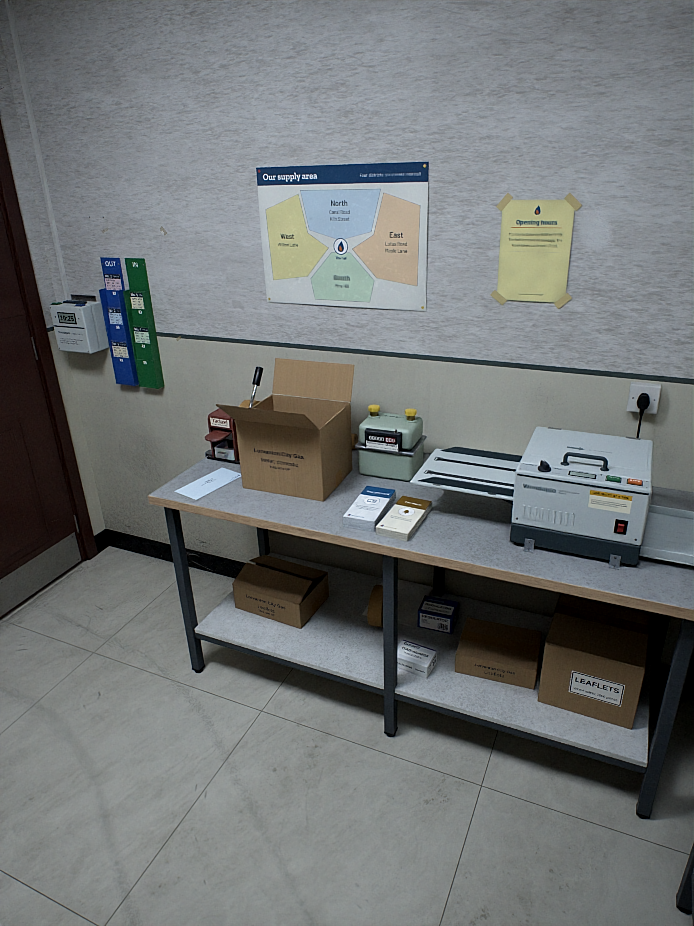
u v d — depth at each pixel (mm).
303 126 2074
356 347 2313
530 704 2000
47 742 2191
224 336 2531
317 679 2430
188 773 2063
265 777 2042
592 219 1839
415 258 2091
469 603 2471
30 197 2631
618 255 1848
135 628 2733
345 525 1892
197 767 2084
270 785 2015
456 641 2277
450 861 1774
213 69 2121
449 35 1801
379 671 2154
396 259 2120
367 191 2070
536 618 2377
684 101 1642
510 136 1841
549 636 1931
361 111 1982
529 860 1768
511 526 1749
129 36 2195
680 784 1967
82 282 2723
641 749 1831
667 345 1889
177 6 2085
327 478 2043
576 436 1863
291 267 2289
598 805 1913
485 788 1981
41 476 2895
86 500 3167
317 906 1675
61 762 2114
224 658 2550
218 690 2393
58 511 3014
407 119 1936
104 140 2401
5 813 1945
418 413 2316
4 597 2802
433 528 1871
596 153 1770
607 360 1976
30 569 2910
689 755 2062
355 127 2009
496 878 1726
